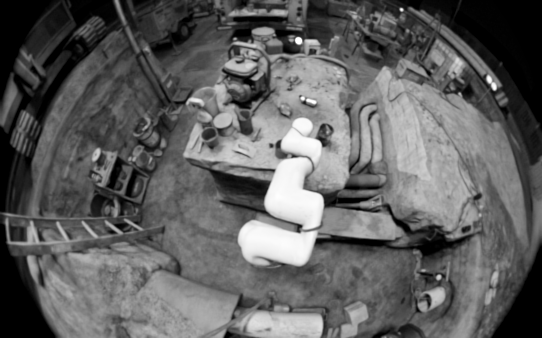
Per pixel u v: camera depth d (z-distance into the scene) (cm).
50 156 63.3
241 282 147.3
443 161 96.7
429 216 92.8
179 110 243.8
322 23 433.0
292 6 255.2
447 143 103.5
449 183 89.0
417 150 114.2
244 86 99.1
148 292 84.0
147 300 77.7
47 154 59.3
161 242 160.1
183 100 243.2
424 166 101.8
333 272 151.5
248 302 137.4
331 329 118.6
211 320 81.4
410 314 112.2
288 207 37.8
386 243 152.2
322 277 149.7
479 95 195.8
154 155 203.6
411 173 115.4
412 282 134.6
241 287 144.7
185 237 165.3
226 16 284.4
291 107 120.0
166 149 213.6
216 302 96.2
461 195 83.9
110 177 149.1
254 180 110.4
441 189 88.7
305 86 131.2
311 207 37.4
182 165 203.2
